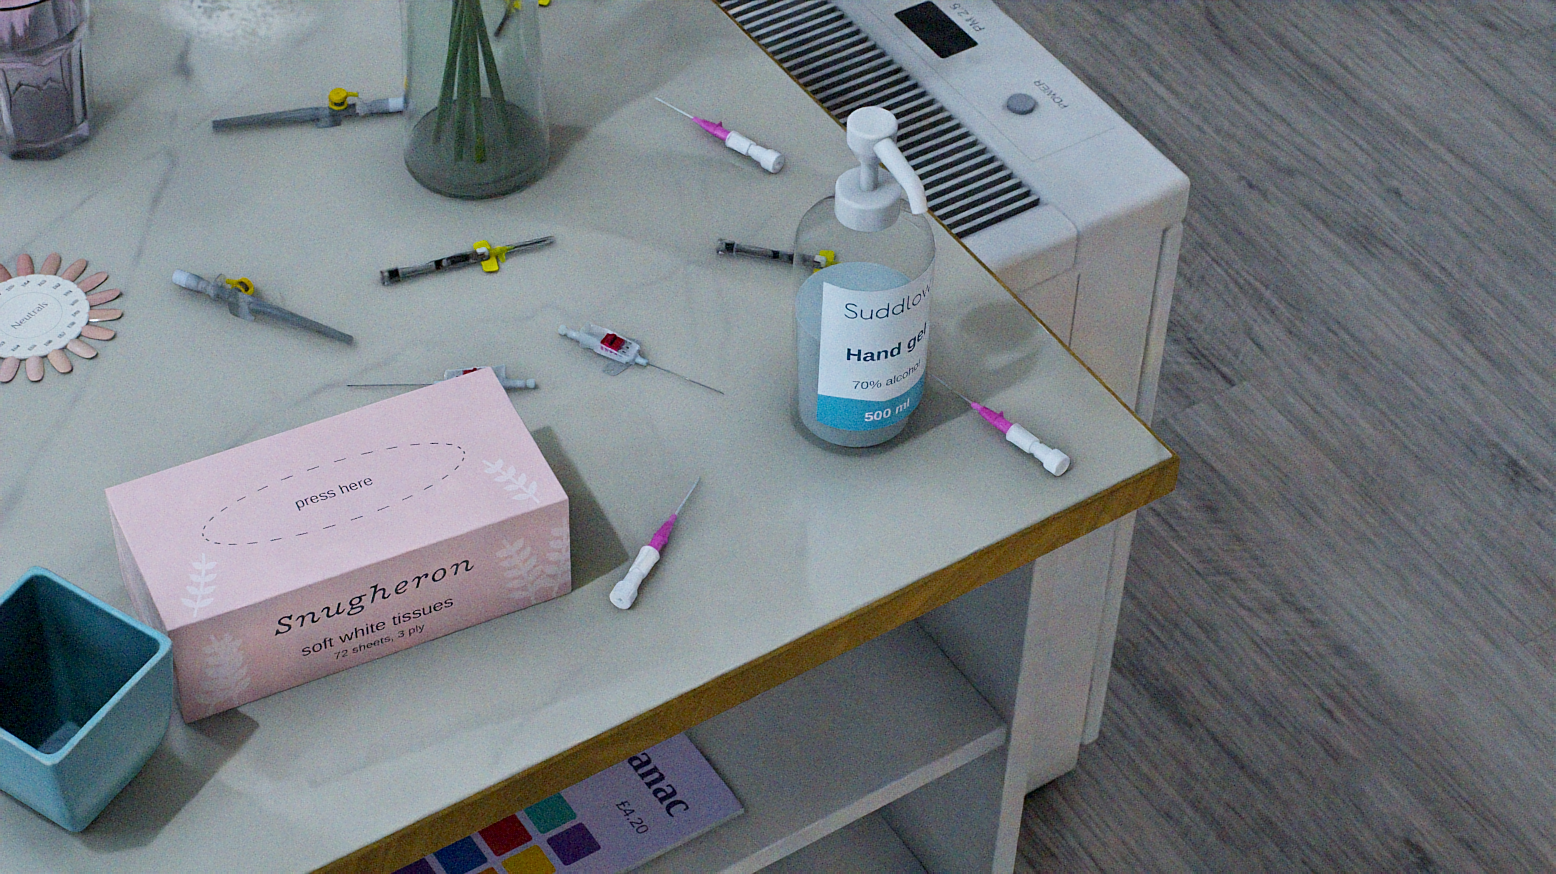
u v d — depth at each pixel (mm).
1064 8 3101
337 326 1611
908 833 1923
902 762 1709
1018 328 1623
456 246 1659
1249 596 2532
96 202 1679
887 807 1936
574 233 1669
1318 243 2852
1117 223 1928
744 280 1645
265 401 1570
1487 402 2705
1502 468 2646
